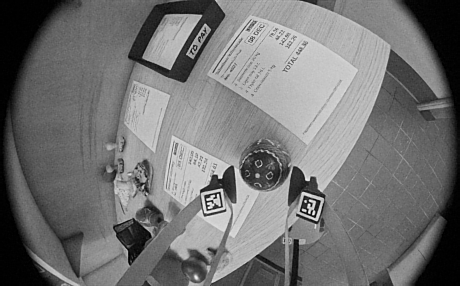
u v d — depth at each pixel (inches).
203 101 9.40
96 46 7.62
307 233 28.44
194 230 11.67
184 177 10.98
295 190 4.10
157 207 13.68
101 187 17.18
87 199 14.88
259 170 4.52
